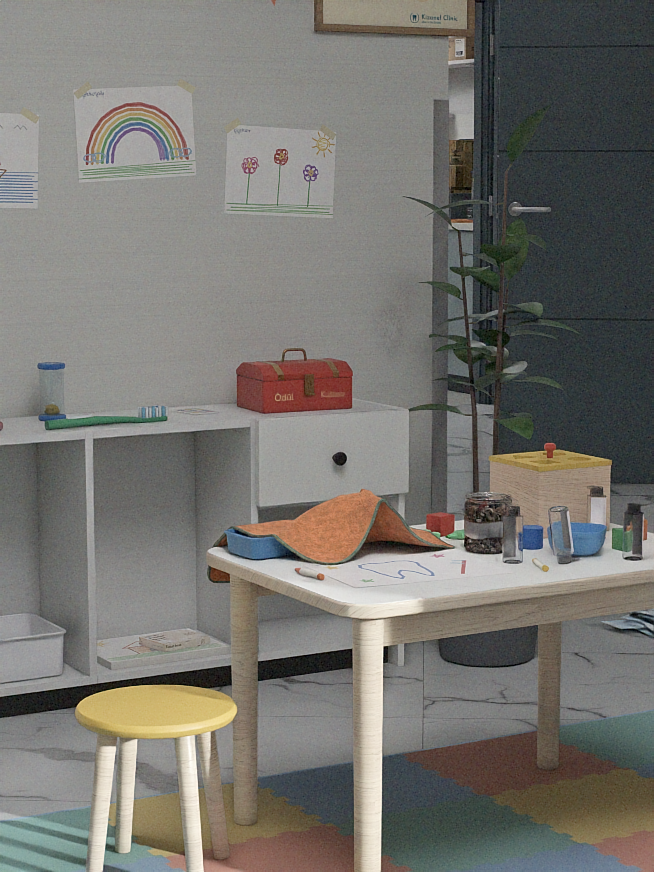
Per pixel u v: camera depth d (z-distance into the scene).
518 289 7.389
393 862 3.364
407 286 4.981
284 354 4.630
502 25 7.269
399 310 4.977
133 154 4.571
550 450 3.686
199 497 4.706
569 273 7.352
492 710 4.336
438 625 3.200
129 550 4.658
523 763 3.926
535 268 7.369
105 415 4.519
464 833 3.511
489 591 3.173
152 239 4.621
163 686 3.396
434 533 3.585
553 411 7.429
